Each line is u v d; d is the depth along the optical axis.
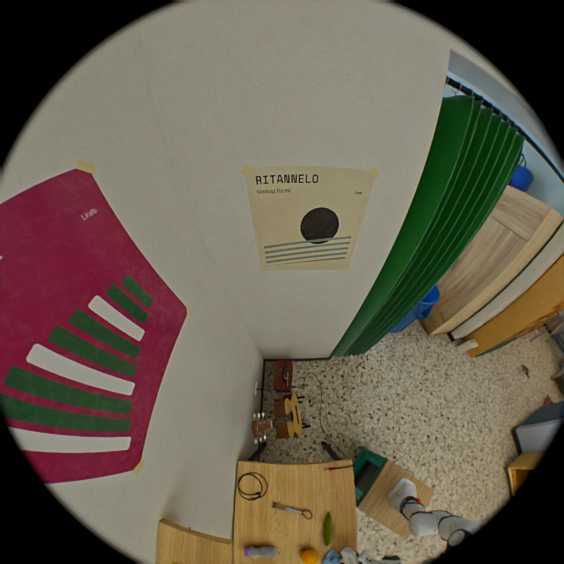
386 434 1.101
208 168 0.357
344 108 0.247
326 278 0.699
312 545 0.291
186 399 0.382
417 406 1.219
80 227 0.140
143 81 0.146
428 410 1.160
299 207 0.455
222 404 0.607
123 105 0.137
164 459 0.235
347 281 0.713
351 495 0.463
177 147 0.302
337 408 1.348
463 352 1.463
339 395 1.435
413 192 0.385
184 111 0.237
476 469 0.563
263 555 0.241
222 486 0.430
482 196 0.338
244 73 0.191
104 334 0.185
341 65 0.172
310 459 1.042
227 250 0.580
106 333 0.189
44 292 0.094
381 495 0.504
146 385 0.257
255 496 0.490
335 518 0.387
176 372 0.363
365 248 0.567
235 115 0.263
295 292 0.776
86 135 0.103
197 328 0.494
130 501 0.108
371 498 0.504
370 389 1.437
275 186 0.407
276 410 0.941
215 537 0.132
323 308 0.888
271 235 0.533
